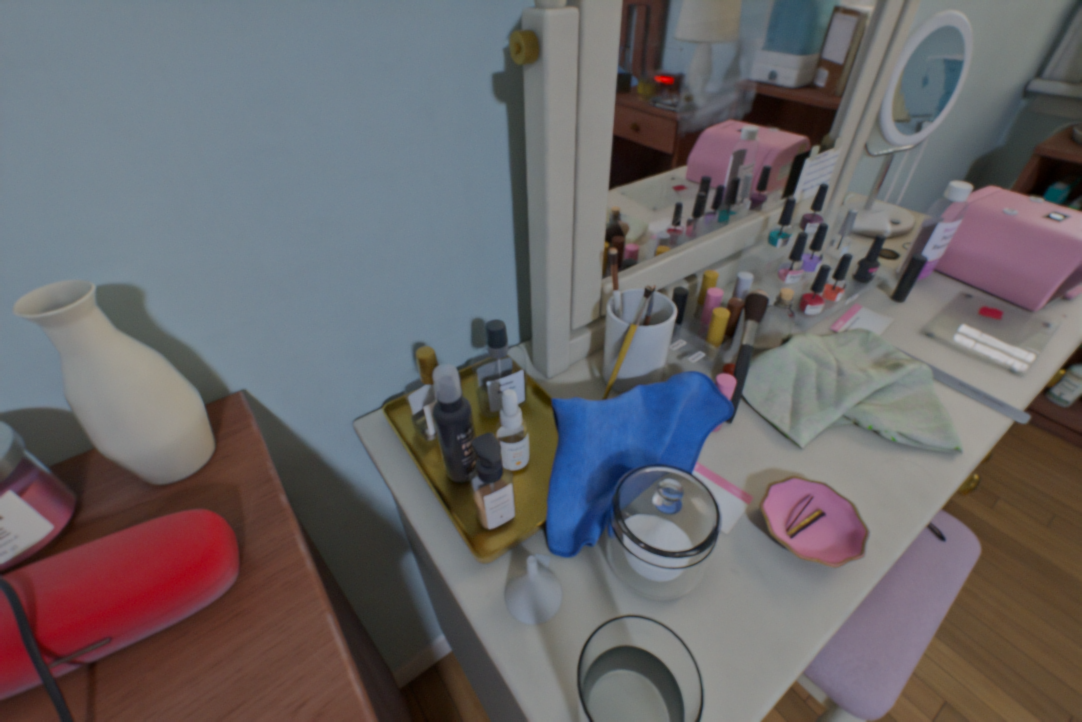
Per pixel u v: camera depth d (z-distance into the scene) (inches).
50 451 16.53
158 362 14.11
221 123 14.71
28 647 10.44
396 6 15.83
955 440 20.86
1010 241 28.71
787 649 15.34
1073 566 47.65
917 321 27.98
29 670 10.79
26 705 11.11
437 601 30.53
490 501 17.09
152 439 14.05
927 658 41.82
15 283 13.82
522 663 15.14
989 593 45.82
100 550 12.13
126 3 12.35
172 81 13.59
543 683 14.73
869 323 27.86
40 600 11.23
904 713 38.92
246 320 18.14
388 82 16.84
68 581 11.56
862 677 25.49
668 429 19.86
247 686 11.33
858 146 31.55
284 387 20.48
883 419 21.52
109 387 13.05
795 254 27.16
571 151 18.14
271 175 16.20
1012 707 39.13
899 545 17.87
